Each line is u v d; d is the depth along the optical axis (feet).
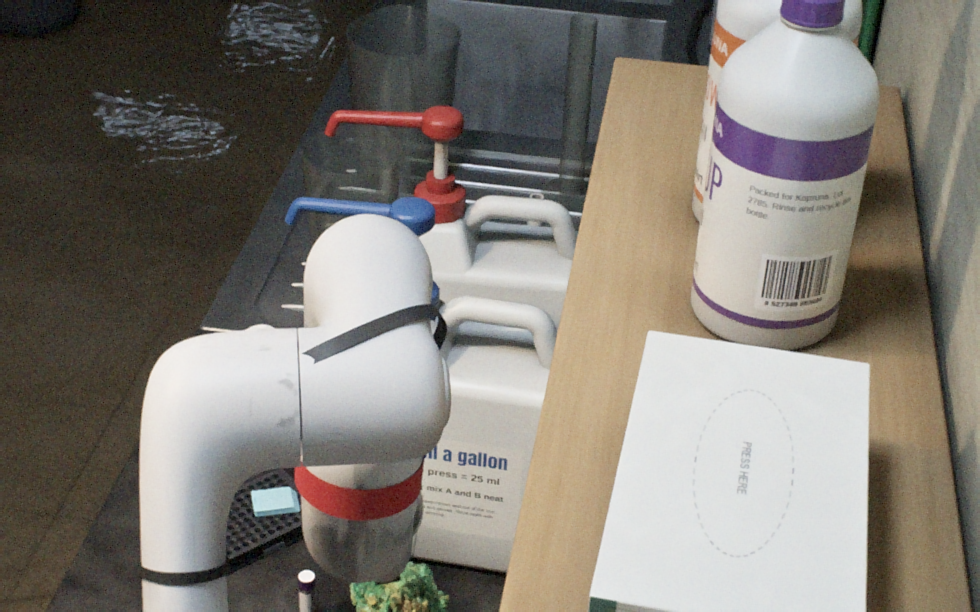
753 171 3.010
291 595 4.575
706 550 2.403
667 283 3.415
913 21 4.307
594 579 2.342
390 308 3.030
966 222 3.195
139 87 13.717
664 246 3.540
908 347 3.255
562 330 3.252
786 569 2.376
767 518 2.470
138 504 4.869
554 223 4.816
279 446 2.937
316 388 2.920
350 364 2.943
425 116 4.672
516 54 8.283
